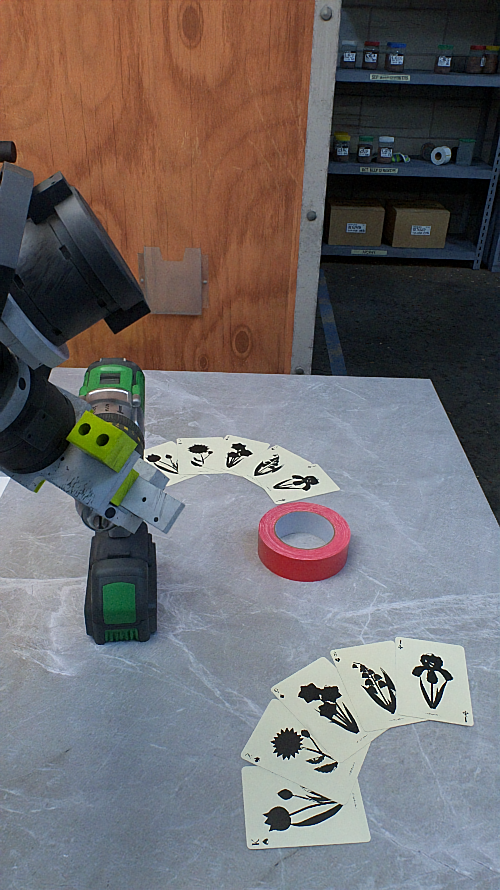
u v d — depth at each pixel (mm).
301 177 1120
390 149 3753
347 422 1000
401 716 581
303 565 705
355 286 3697
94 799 513
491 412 2553
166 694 593
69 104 1059
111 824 498
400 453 933
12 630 649
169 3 993
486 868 480
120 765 537
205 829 497
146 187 1124
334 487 860
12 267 293
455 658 636
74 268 314
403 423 1003
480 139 4021
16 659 620
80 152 1095
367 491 856
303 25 1010
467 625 672
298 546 764
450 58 3525
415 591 709
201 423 985
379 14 3715
